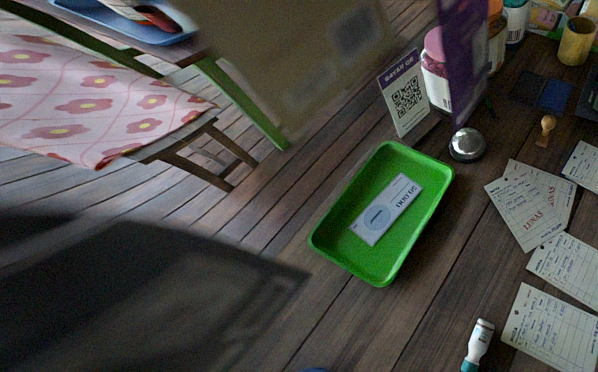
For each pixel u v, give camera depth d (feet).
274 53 0.358
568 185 2.128
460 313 1.739
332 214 2.025
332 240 1.959
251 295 0.487
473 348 1.569
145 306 0.375
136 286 0.359
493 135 2.395
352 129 6.196
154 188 5.562
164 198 5.451
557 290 1.794
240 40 0.323
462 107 0.948
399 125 2.225
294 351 1.650
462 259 1.898
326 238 1.966
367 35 0.481
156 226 0.345
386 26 0.515
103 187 5.606
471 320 1.719
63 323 0.342
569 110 2.517
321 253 1.862
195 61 3.877
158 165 5.810
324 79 0.442
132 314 0.371
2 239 0.297
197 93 6.790
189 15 0.288
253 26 0.325
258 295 0.501
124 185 5.612
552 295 1.780
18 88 4.758
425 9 8.325
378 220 2.018
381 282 1.783
